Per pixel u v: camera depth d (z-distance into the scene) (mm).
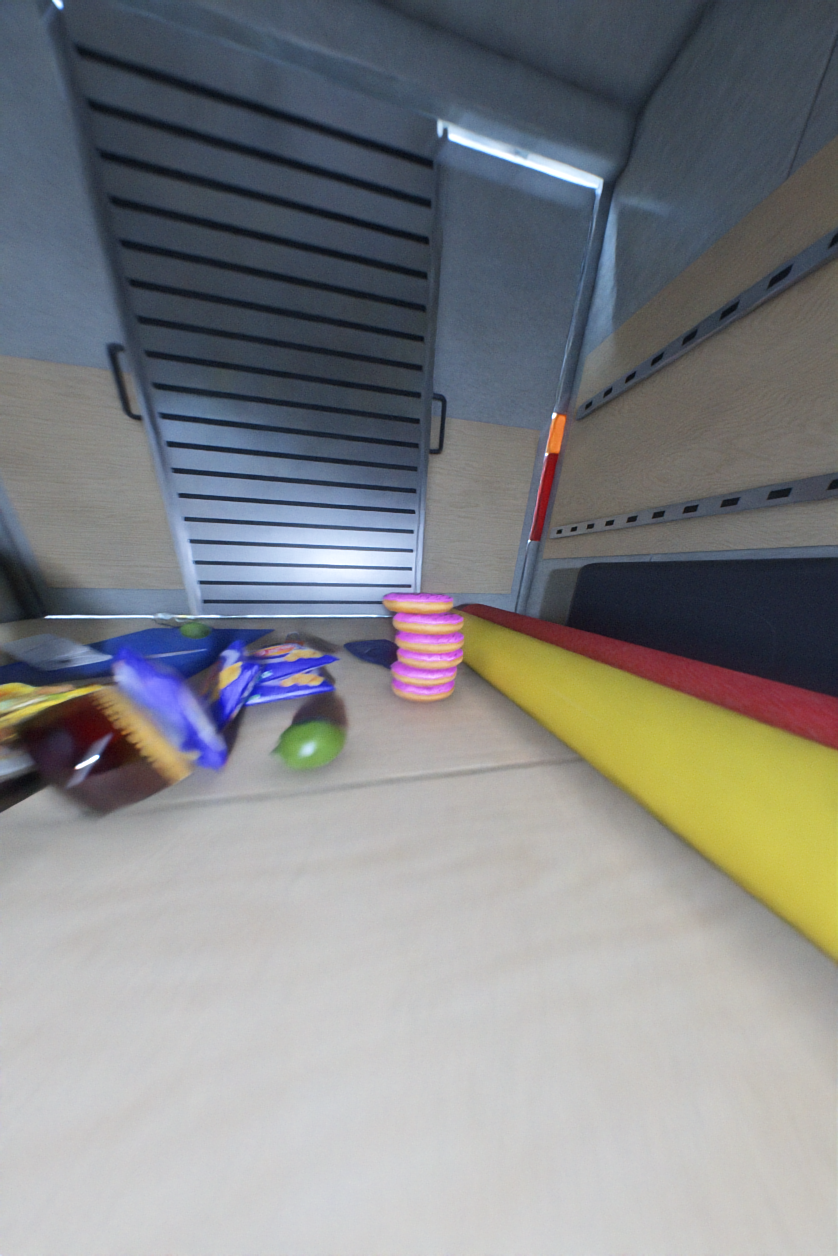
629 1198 96
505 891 187
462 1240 89
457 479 1099
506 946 159
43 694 352
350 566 1119
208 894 180
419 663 419
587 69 726
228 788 266
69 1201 93
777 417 553
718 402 638
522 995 141
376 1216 92
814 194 502
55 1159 99
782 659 391
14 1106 109
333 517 1044
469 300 911
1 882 184
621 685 284
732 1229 92
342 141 724
